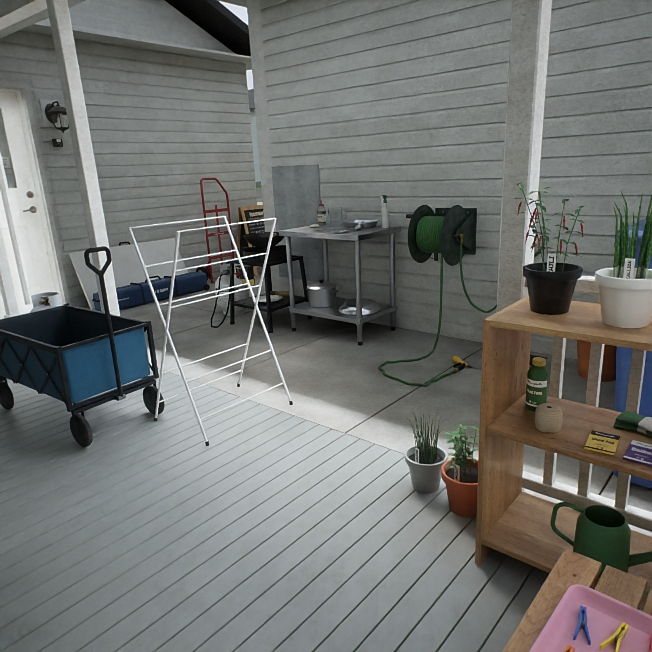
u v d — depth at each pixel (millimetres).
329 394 3195
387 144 4069
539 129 1740
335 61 4188
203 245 6695
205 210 6313
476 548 1795
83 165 3527
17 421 3043
